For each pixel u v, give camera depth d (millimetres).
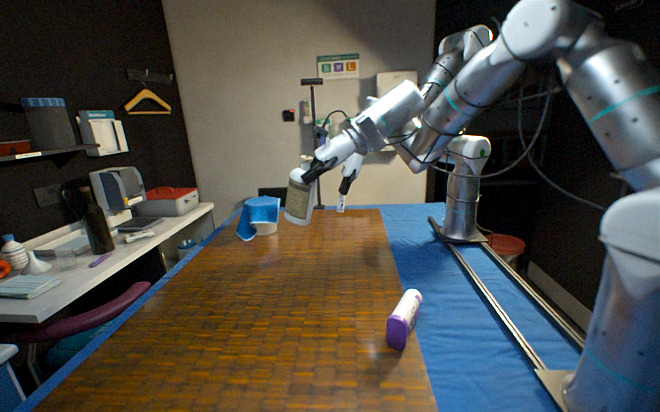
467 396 619
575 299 1949
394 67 2134
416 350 739
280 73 2231
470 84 650
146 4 2011
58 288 1007
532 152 4339
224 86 2305
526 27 529
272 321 869
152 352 778
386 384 653
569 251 1994
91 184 1585
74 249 1297
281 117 2331
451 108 701
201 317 903
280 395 640
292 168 2450
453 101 691
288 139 2379
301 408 610
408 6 2009
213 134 2434
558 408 585
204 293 1025
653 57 1410
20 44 1264
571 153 1953
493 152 4690
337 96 2238
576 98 545
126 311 954
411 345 755
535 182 4856
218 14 2152
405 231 1448
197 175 2562
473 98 662
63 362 1079
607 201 1686
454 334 786
